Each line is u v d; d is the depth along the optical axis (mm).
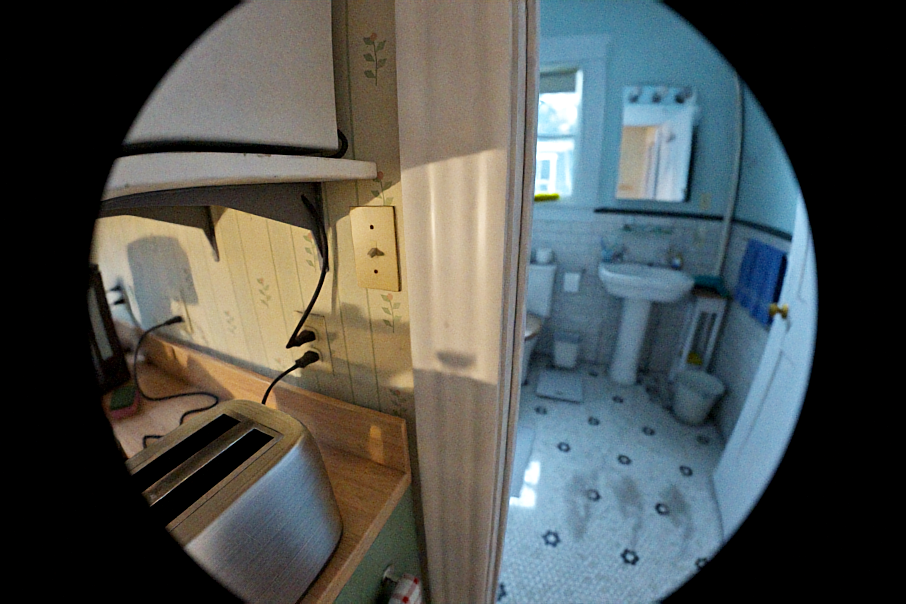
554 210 2264
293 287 511
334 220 437
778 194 1298
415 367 441
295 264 493
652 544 1123
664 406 1953
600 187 2117
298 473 301
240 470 268
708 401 1657
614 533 1195
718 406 1767
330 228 444
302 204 414
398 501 477
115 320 845
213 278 596
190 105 198
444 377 432
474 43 288
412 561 559
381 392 511
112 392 646
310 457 321
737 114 1599
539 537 1209
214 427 332
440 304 396
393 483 477
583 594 976
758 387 1140
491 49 282
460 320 394
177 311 695
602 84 1888
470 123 316
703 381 1848
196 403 644
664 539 1135
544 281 2262
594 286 2339
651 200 2020
